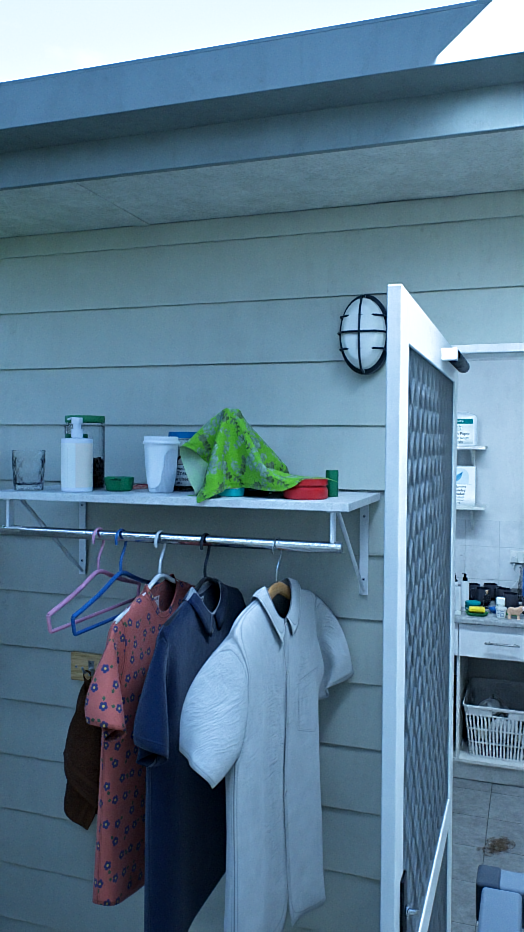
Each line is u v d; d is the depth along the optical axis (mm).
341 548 1659
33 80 1637
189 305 2146
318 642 1887
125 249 2207
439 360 1507
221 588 1825
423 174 1749
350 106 1534
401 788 1120
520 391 4676
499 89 1442
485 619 4140
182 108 1553
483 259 1883
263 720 1591
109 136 1700
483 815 3861
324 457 2024
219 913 2154
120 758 1623
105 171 1715
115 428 2229
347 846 2025
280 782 1687
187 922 1649
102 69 1583
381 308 1926
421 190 1860
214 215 2078
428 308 1931
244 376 2095
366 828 2011
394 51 1390
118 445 2224
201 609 1694
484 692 4775
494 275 1873
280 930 1714
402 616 1106
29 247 2302
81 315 2258
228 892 1505
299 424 2039
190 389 2146
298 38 1447
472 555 4786
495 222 1877
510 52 1326
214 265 2115
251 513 2095
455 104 1468
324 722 2037
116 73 1573
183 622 1628
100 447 2096
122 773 1630
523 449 4678
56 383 2288
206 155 1636
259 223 2066
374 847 2003
